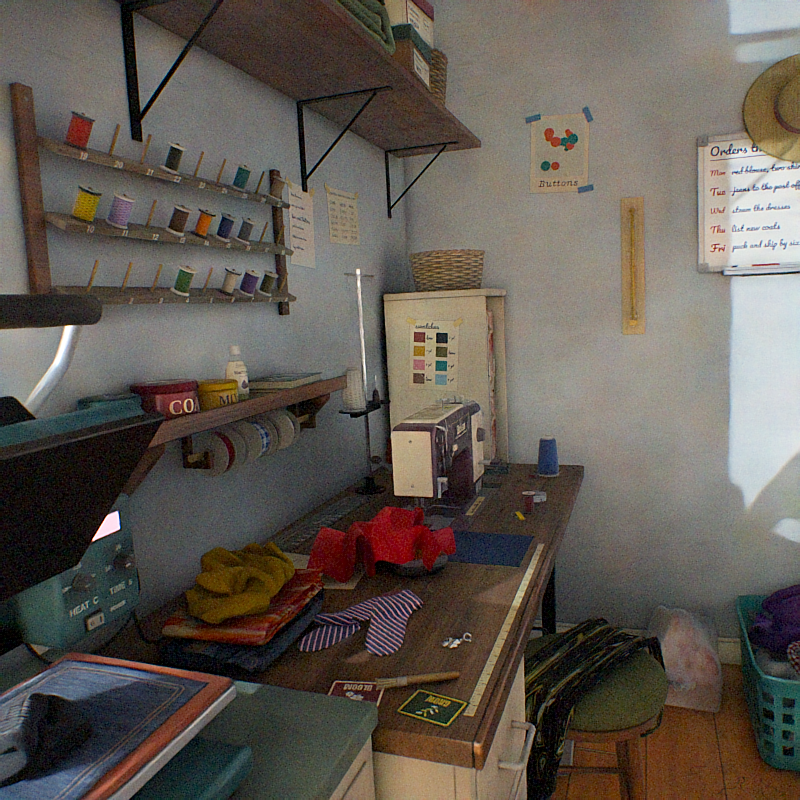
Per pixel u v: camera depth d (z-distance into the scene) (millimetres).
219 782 604
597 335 2313
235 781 624
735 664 2295
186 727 601
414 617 1092
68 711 567
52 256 990
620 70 2174
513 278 2380
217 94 1379
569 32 2208
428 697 860
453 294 2122
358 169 2066
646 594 2377
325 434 1846
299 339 1709
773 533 2212
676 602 2346
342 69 1486
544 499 1696
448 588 1199
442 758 782
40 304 548
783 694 1718
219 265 1387
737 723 1973
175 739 584
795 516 2183
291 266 1672
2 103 908
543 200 2310
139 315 1165
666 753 1862
